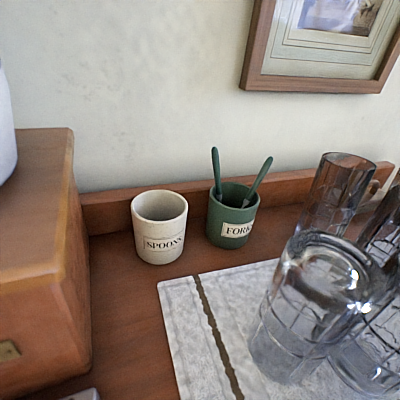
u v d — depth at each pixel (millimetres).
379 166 573
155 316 306
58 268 138
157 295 329
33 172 205
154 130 384
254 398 244
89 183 399
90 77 315
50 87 306
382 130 572
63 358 215
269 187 479
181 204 370
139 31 304
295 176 492
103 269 354
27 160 220
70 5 269
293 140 495
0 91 162
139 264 367
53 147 245
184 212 338
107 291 327
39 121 324
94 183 402
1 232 149
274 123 455
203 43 336
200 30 326
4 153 174
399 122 576
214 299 328
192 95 373
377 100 511
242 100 406
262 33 335
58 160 225
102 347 272
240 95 399
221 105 398
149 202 381
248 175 476
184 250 398
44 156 229
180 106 376
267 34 338
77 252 263
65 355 214
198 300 324
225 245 403
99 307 308
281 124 462
